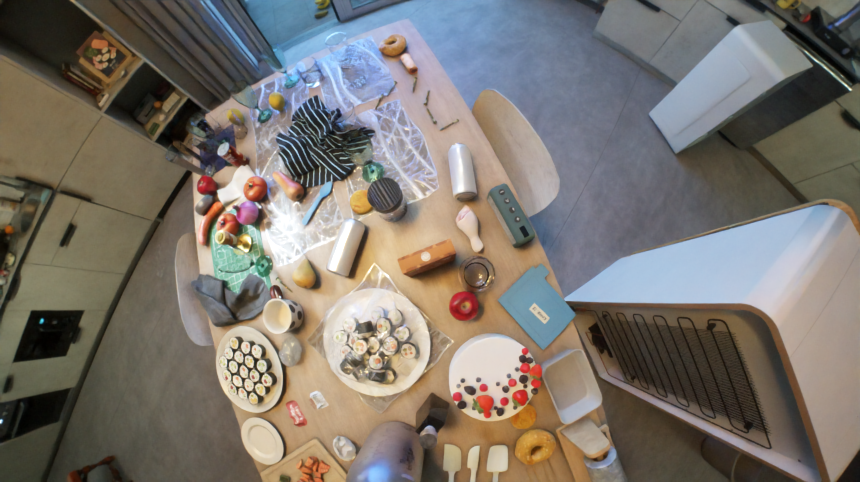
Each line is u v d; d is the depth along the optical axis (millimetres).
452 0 1982
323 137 756
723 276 470
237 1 994
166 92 1412
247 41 1781
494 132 887
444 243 600
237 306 725
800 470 251
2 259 810
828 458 198
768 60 663
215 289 739
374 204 629
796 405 272
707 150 1460
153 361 1499
